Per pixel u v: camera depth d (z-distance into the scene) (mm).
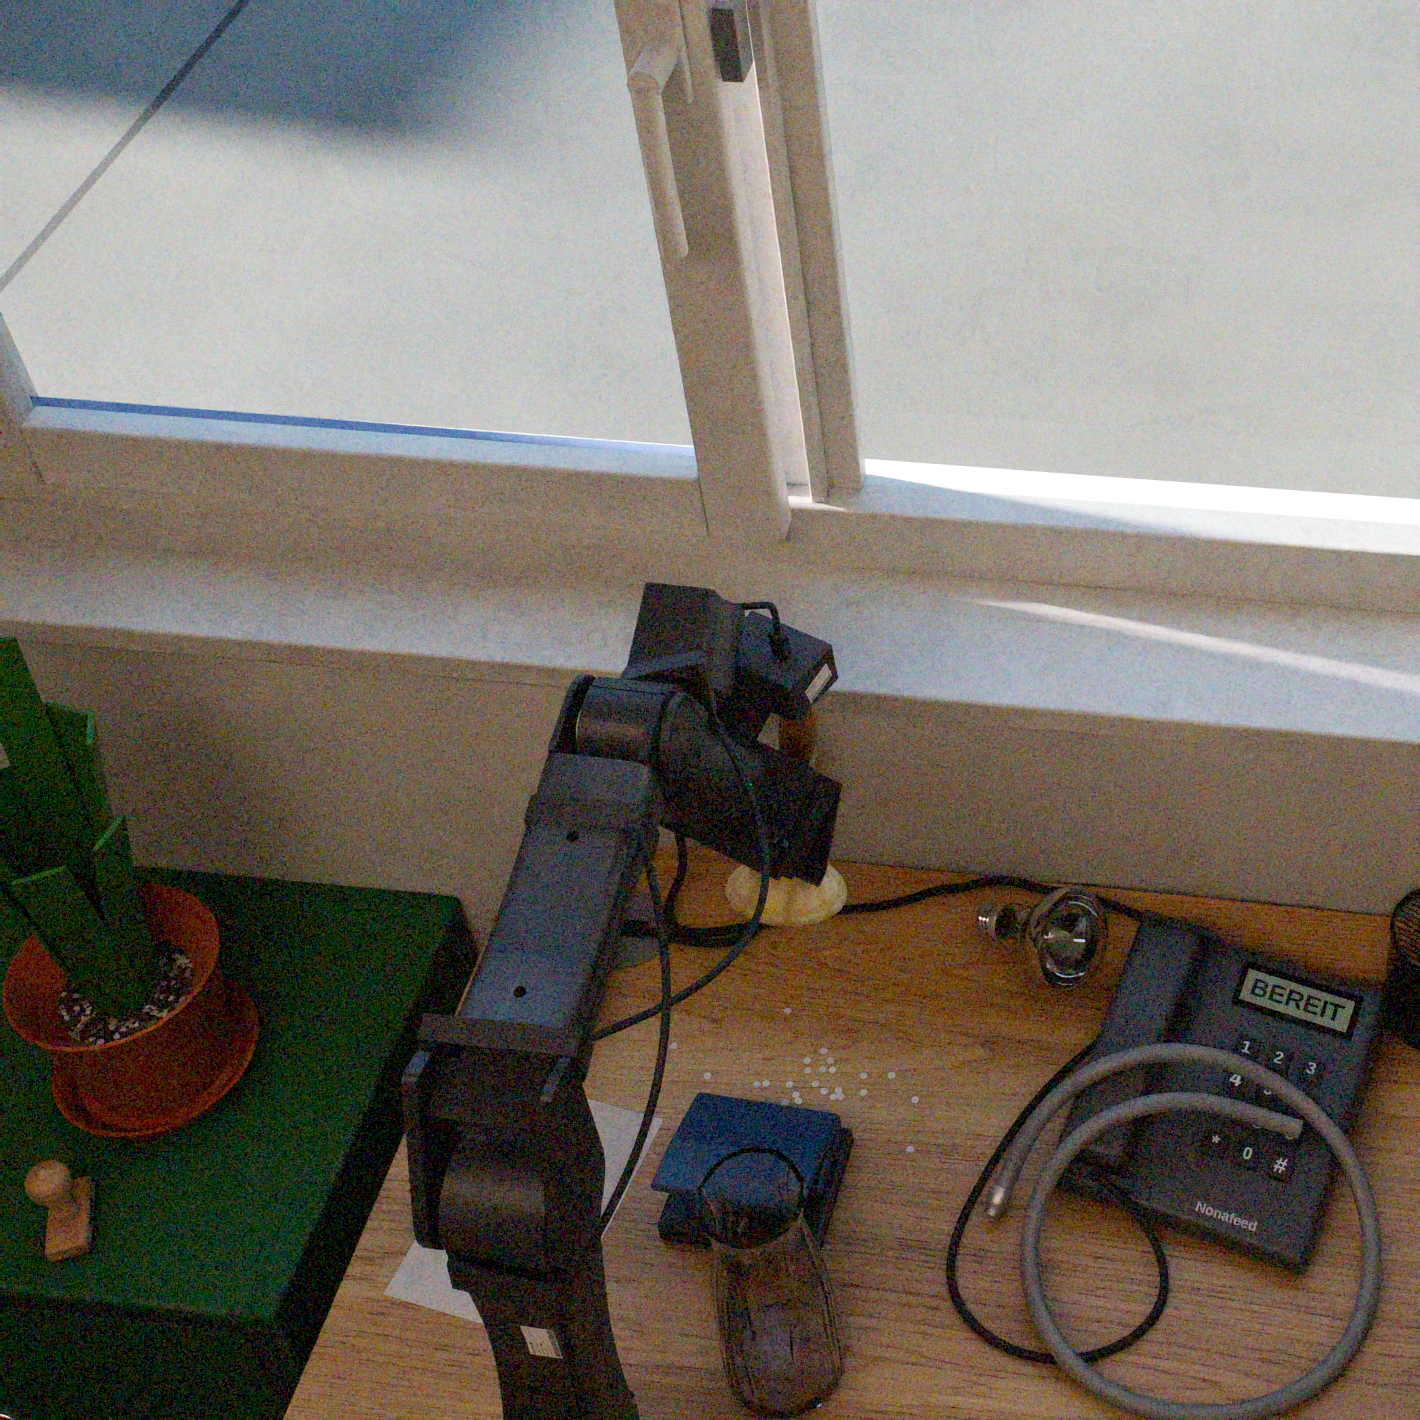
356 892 1921
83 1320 1674
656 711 1181
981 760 1692
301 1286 1668
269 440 1593
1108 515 1571
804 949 1690
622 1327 1463
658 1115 1584
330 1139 1736
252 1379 1703
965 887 1723
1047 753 1675
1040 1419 1406
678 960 1686
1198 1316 1454
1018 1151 1503
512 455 1571
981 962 1675
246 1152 1730
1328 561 1546
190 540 1670
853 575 1617
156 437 1601
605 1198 1535
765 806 1344
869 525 1591
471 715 1749
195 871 1954
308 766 1826
